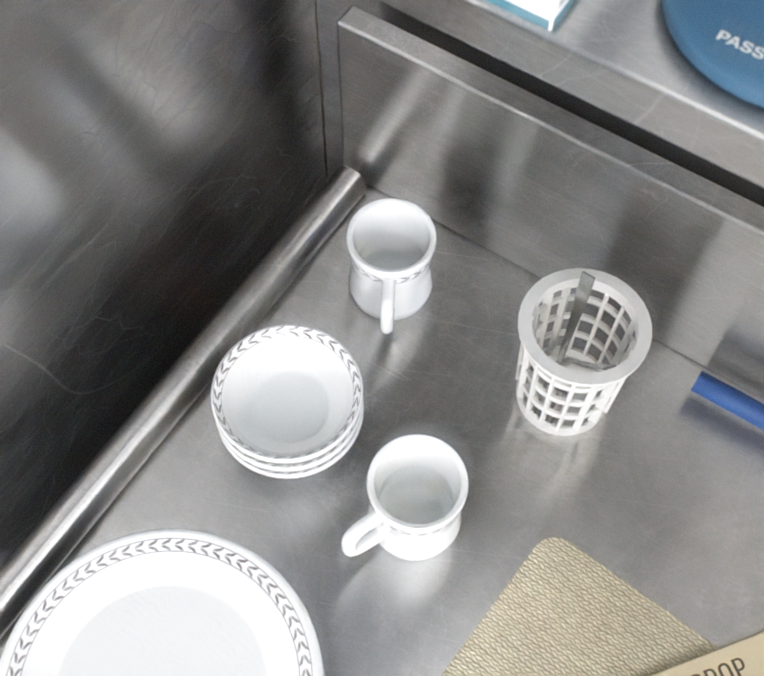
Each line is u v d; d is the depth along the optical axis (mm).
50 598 888
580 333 1025
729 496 998
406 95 1003
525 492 1000
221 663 874
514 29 512
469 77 947
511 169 996
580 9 511
